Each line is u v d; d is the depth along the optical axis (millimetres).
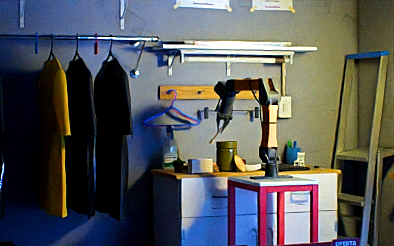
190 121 5017
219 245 4613
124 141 4392
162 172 4738
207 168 4667
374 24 5169
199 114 5034
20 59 4705
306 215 4771
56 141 4309
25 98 4717
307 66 5244
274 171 4395
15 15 4691
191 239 4563
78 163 4405
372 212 5212
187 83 5007
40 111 4626
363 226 4850
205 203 4584
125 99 4325
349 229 5356
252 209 4669
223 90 4636
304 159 5250
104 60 4640
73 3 4790
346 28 5322
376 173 5168
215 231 4605
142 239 4940
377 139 4883
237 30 5098
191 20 5007
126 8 4885
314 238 4290
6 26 4677
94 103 4296
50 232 4774
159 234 4846
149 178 4946
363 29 5282
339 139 5211
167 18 4962
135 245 4928
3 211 4199
